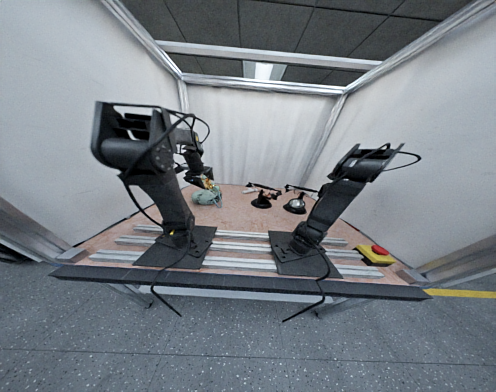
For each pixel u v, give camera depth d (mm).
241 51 511
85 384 442
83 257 323
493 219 265
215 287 301
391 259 354
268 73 1576
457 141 328
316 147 924
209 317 645
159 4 885
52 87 289
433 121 369
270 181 1136
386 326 665
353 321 675
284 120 844
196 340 564
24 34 247
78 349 515
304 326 640
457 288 911
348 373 508
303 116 832
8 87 237
